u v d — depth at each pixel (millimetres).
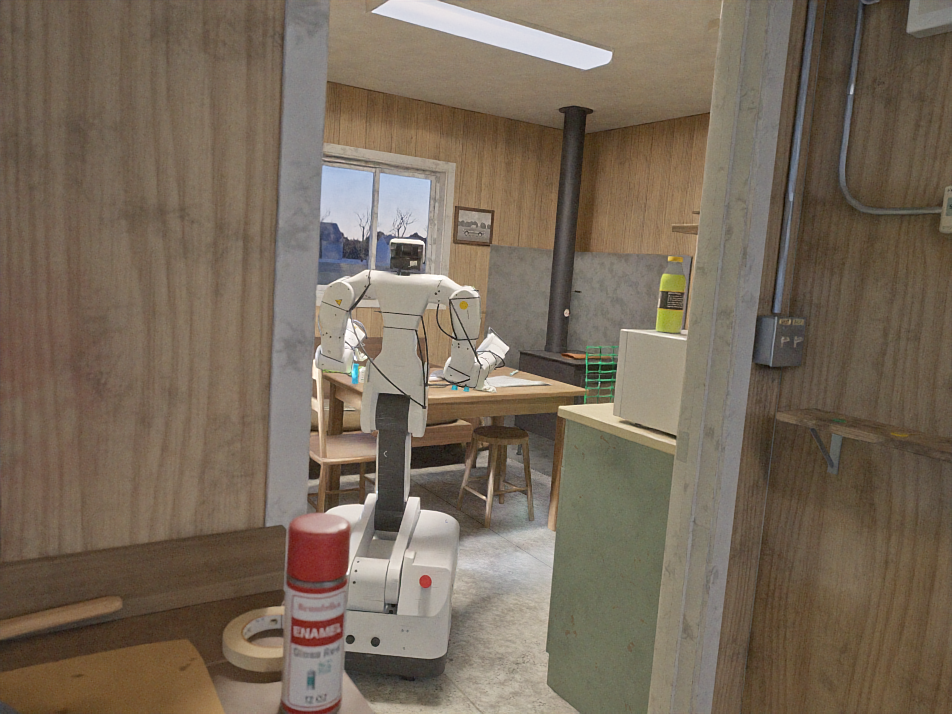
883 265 1437
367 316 4997
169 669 803
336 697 751
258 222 966
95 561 882
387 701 2177
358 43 3770
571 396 3621
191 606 952
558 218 5016
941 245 1347
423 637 2221
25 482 860
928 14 1320
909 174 1396
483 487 4337
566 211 4979
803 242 1584
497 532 3621
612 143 5522
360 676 2297
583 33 3360
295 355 1004
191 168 912
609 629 2075
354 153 4777
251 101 940
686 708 1621
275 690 783
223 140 928
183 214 915
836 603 1520
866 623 1466
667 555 1668
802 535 1586
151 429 928
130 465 921
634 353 2018
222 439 979
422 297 2498
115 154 865
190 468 961
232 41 918
